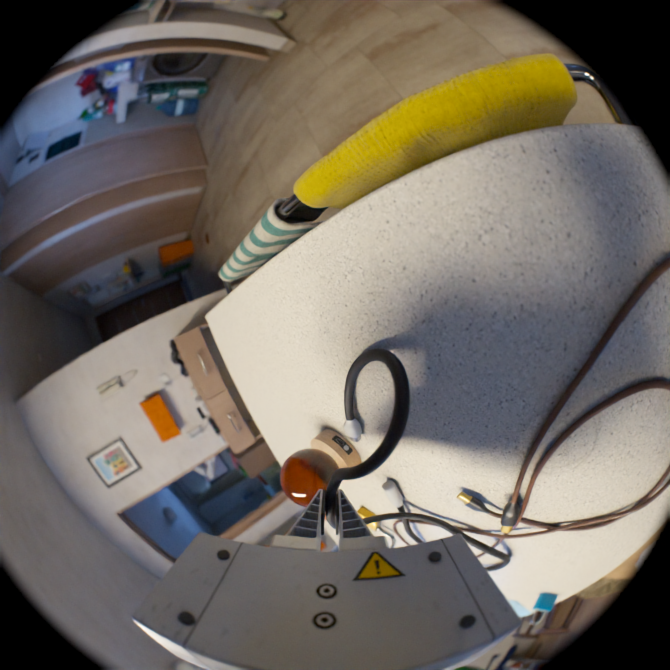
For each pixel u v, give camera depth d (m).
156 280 3.722
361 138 0.113
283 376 0.274
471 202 0.068
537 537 0.080
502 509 0.107
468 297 0.089
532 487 0.081
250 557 0.069
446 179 0.070
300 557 0.073
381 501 0.239
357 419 0.198
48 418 0.736
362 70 0.444
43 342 1.174
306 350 0.210
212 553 0.067
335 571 0.064
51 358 1.296
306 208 0.273
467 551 0.060
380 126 0.099
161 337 1.419
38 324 1.108
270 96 0.783
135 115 0.939
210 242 2.216
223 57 0.676
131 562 0.862
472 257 0.080
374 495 0.244
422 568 0.058
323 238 0.138
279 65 0.597
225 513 4.486
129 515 1.449
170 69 0.533
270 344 0.262
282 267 0.182
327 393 0.216
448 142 0.103
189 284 3.777
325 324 0.174
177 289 4.167
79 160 0.702
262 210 1.337
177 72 0.606
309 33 0.358
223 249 2.025
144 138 1.115
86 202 0.966
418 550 0.070
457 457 0.128
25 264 0.663
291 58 0.532
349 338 0.161
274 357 0.269
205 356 1.329
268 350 0.274
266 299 0.225
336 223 0.125
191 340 1.274
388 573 0.059
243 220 1.552
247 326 0.293
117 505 1.003
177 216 2.034
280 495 2.029
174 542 1.941
